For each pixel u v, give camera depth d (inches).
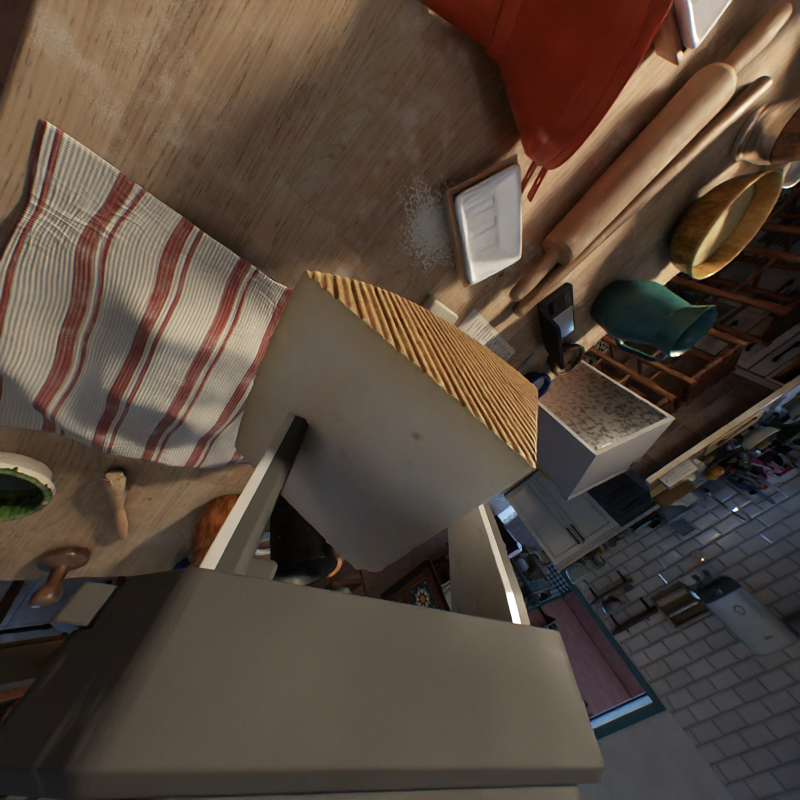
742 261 75.11
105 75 8.20
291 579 17.91
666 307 18.69
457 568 4.40
